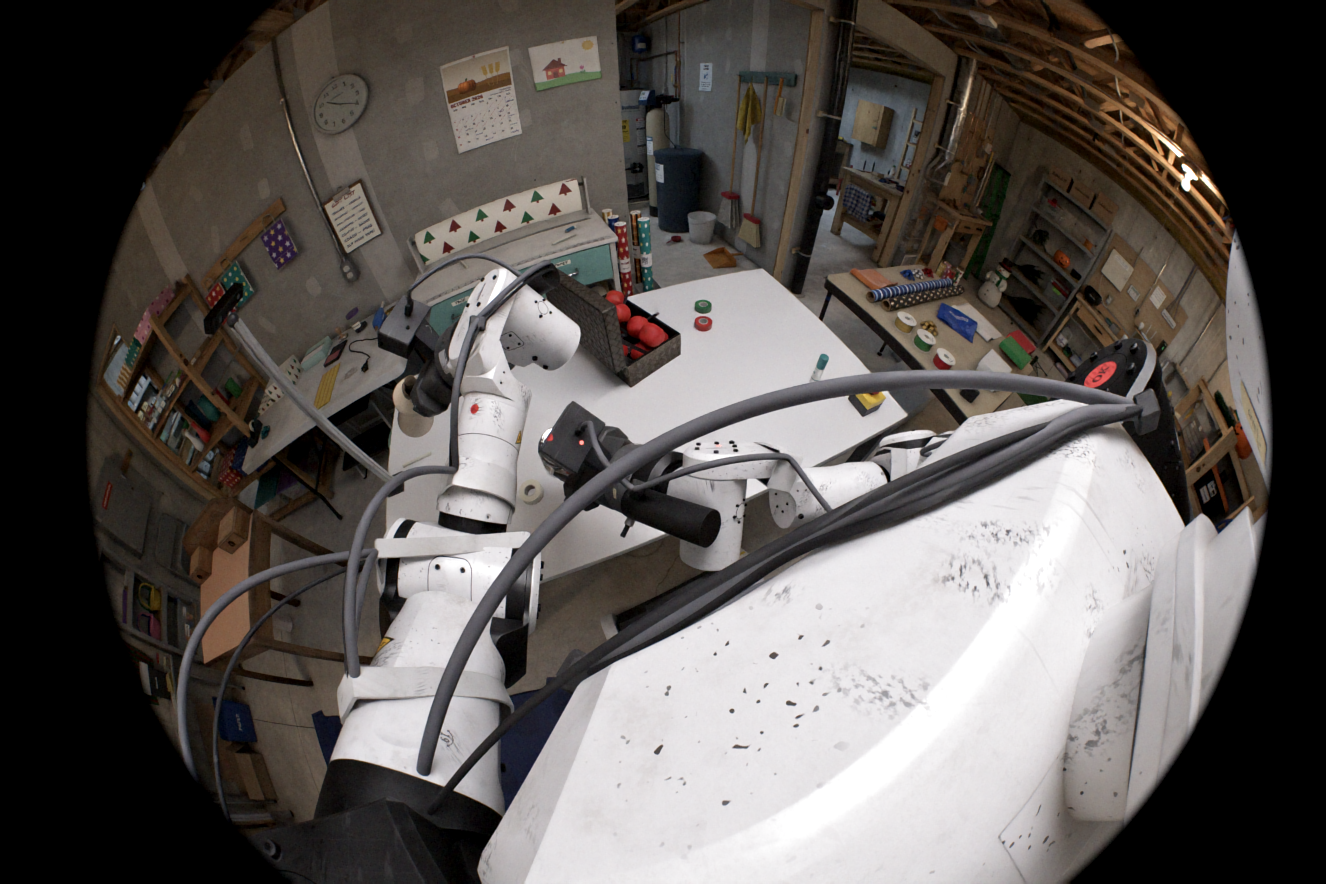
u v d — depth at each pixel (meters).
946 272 1.419
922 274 1.315
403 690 0.092
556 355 0.342
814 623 0.059
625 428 0.785
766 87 1.365
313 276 0.827
